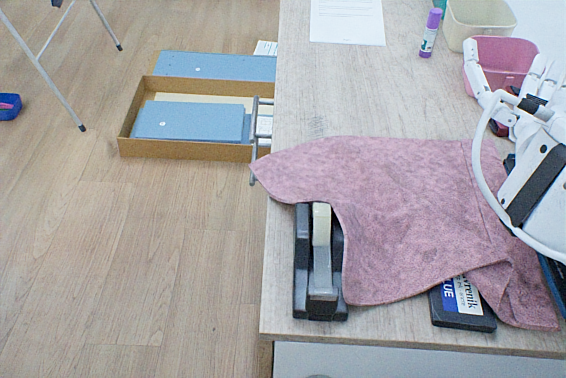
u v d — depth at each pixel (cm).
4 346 139.9
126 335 142.5
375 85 93.2
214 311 148.1
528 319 59.9
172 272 157.0
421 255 64.7
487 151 79.9
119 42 247.8
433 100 90.5
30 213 172.0
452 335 59.1
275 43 252.1
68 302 149.2
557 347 58.6
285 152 79.3
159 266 158.4
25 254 160.5
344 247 60.8
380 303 61.2
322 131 83.8
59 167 187.4
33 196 177.3
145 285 153.6
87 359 137.6
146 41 249.4
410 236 67.4
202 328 144.3
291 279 63.5
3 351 138.9
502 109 59.5
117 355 138.5
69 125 203.9
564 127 45.8
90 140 198.2
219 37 254.4
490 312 59.7
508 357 59.5
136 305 148.9
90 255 160.7
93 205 175.1
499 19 105.7
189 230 168.6
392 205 70.8
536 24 113.8
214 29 259.6
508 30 97.8
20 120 205.0
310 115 86.6
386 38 104.8
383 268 64.5
